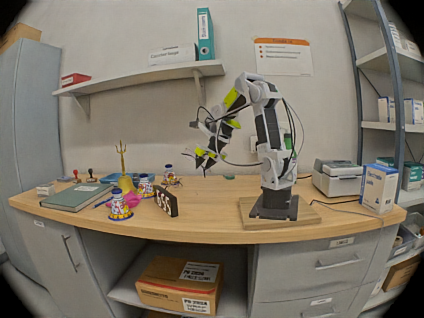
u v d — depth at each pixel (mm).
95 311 702
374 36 830
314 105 978
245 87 595
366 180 528
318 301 526
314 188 775
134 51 1064
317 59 933
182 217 604
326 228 468
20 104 832
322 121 983
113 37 1067
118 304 760
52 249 665
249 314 592
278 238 490
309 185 819
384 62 676
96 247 709
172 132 1105
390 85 868
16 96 790
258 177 1006
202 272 753
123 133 1146
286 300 541
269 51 966
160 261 827
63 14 1087
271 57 970
